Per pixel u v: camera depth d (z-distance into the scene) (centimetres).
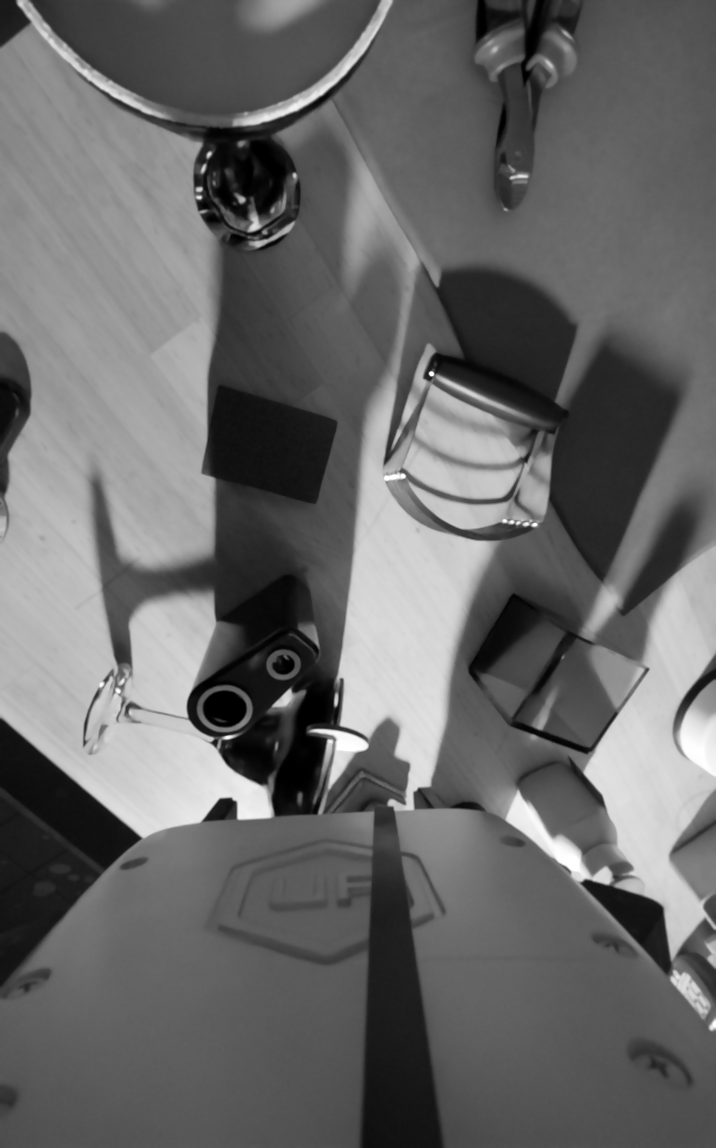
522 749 40.9
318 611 34.5
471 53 25.1
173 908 7.2
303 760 26.4
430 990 5.1
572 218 28.3
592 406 32.1
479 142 26.5
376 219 27.3
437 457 32.1
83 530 30.7
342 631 35.2
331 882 7.9
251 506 31.5
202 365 28.5
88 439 29.0
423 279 28.6
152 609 32.9
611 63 26.0
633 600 37.2
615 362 31.3
